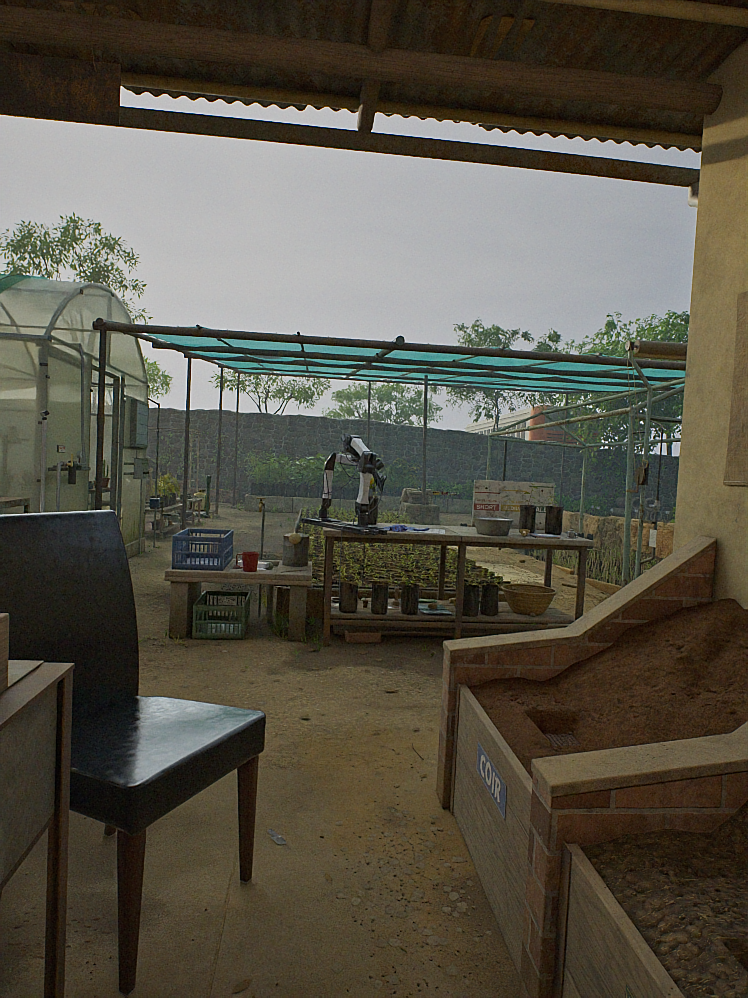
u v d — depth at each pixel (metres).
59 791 1.136
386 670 3.712
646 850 1.214
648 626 2.210
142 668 3.527
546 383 11.836
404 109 2.639
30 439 4.922
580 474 19.827
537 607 4.381
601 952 1.087
